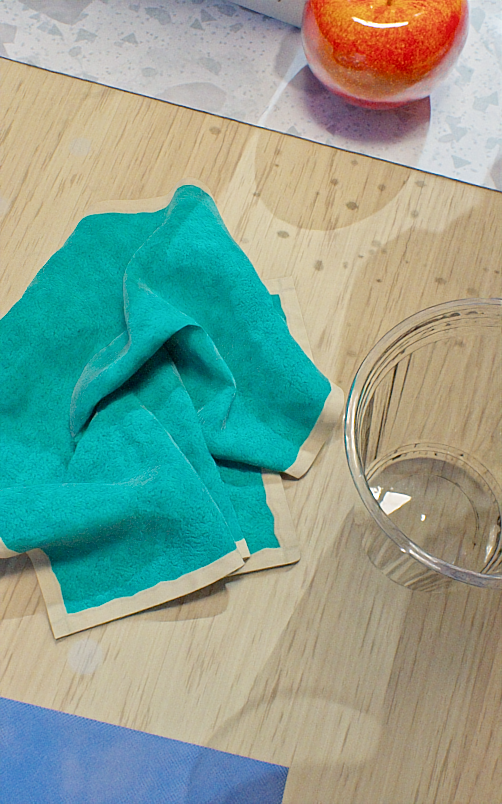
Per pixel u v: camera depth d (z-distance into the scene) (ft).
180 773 1.276
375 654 1.338
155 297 1.385
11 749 1.282
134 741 1.289
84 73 1.661
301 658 1.334
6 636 1.335
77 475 1.374
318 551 1.387
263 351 1.400
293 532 1.385
